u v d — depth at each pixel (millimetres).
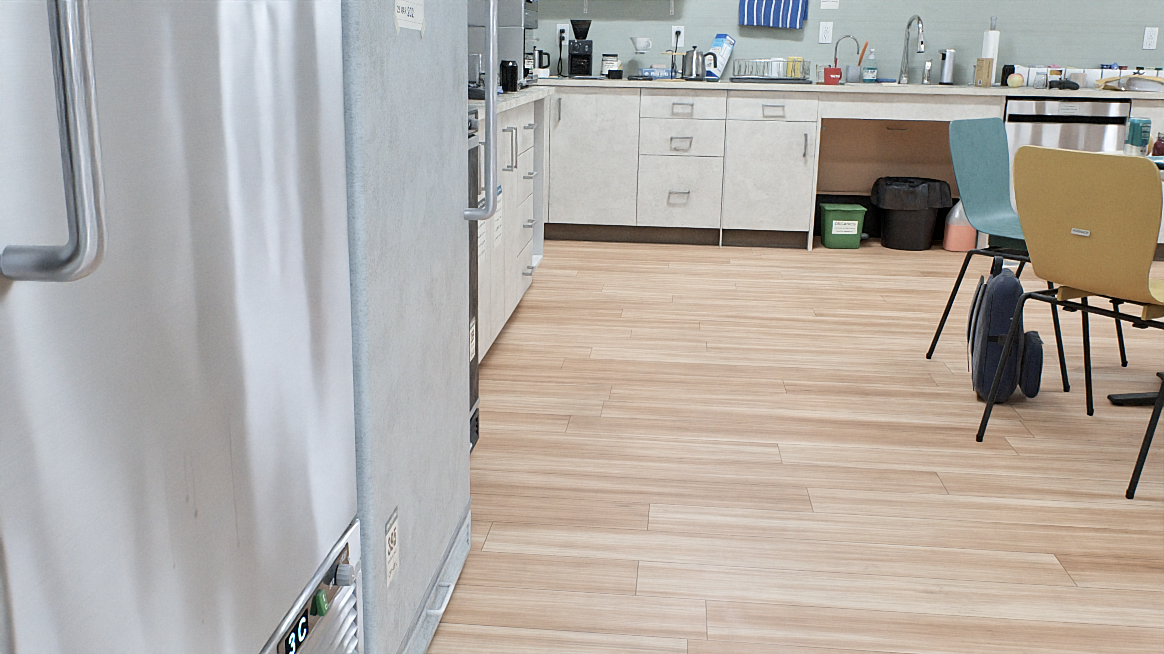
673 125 5814
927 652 1980
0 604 668
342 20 1339
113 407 788
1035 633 2051
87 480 757
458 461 2104
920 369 3742
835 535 2451
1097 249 2700
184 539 914
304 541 1220
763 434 3084
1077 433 3138
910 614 2112
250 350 1041
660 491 2675
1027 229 2867
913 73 6215
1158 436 3126
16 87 657
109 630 796
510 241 3880
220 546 989
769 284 5047
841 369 3725
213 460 966
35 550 697
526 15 4390
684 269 5351
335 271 1292
